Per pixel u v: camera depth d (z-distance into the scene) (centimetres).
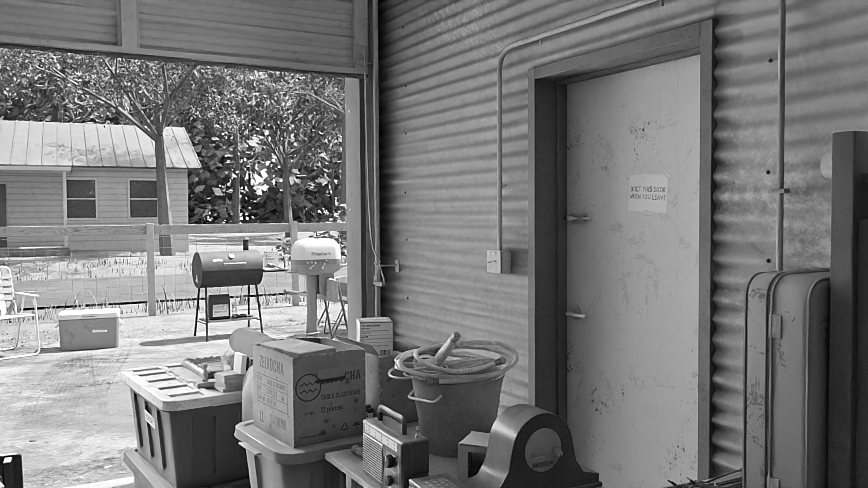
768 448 162.0
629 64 305.6
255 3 432.4
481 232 381.8
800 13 229.1
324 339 263.3
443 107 414.2
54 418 554.1
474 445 196.9
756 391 164.3
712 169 257.4
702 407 262.7
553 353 349.5
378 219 465.2
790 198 233.4
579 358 344.1
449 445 217.6
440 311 422.2
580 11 314.6
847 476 151.0
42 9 380.7
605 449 330.7
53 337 922.8
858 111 215.2
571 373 349.2
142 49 400.4
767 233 241.1
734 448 253.0
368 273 472.8
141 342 881.5
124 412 569.7
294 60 445.2
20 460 239.9
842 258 150.8
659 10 277.1
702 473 263.4
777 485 160.0
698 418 264.3
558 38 326.0
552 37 330.6
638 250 310.8
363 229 470.6
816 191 225.6
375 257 465.7
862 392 149.6
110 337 843.6
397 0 456.8
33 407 586.2
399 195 458.6
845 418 151.0
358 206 472.4
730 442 254.7
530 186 344.1
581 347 342.7
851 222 149.0
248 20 431.3
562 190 347.2
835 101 220.2
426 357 222.0
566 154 347.7
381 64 477.5
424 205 431.7
